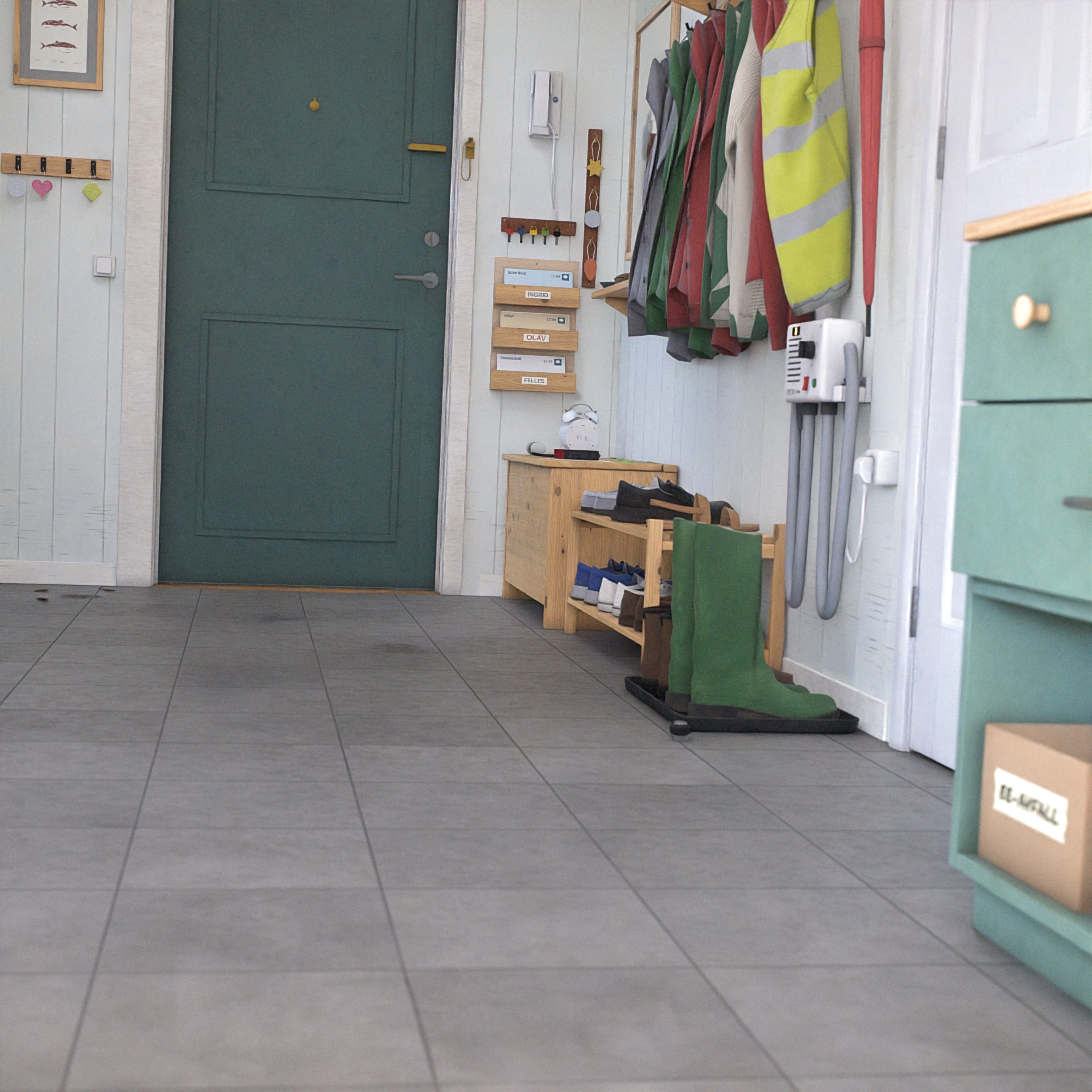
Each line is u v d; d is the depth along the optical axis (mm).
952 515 2927
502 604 5312
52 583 5324
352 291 5481
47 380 5284
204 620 4564
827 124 3361
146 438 5334
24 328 5262
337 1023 1561
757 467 4028
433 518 5578
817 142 3337
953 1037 1596
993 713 1942
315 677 3644
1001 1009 1681
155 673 3602
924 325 3026
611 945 1835
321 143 5431
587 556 4716
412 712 3257
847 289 3411
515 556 5274
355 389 5506
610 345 5565
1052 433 1702
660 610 3559
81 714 3081
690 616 3320
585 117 5497
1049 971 1775
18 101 5210
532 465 5012
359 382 5506
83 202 5263
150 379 5323
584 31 5476
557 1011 1619
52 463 5305
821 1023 1618
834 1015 1642
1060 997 1726
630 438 5379
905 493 3080
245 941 1793
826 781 2770
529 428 5542
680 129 4271
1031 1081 1493
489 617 4934
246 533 5478
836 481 3484
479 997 1649
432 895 1999
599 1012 1622
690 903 2013
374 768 2716
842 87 3387
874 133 3184
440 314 5532
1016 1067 1525
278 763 2722
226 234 5403
